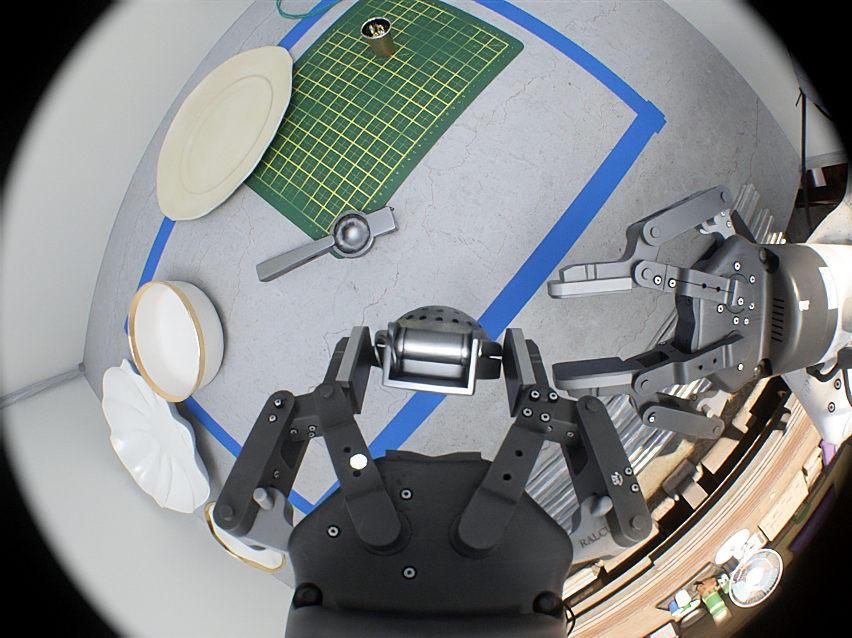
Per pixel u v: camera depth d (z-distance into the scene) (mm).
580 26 370
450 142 427
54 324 422
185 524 546
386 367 106
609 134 401
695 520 895
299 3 398
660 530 1149
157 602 319
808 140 276
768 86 284
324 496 533
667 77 367
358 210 449
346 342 150
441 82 410
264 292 483
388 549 73
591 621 895
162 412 536
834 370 83
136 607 266
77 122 256
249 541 81
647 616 883
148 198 480
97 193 404
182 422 462
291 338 490
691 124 377
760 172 368
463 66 402
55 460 344
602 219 423
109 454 506
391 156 434
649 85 376
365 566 71
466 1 381
